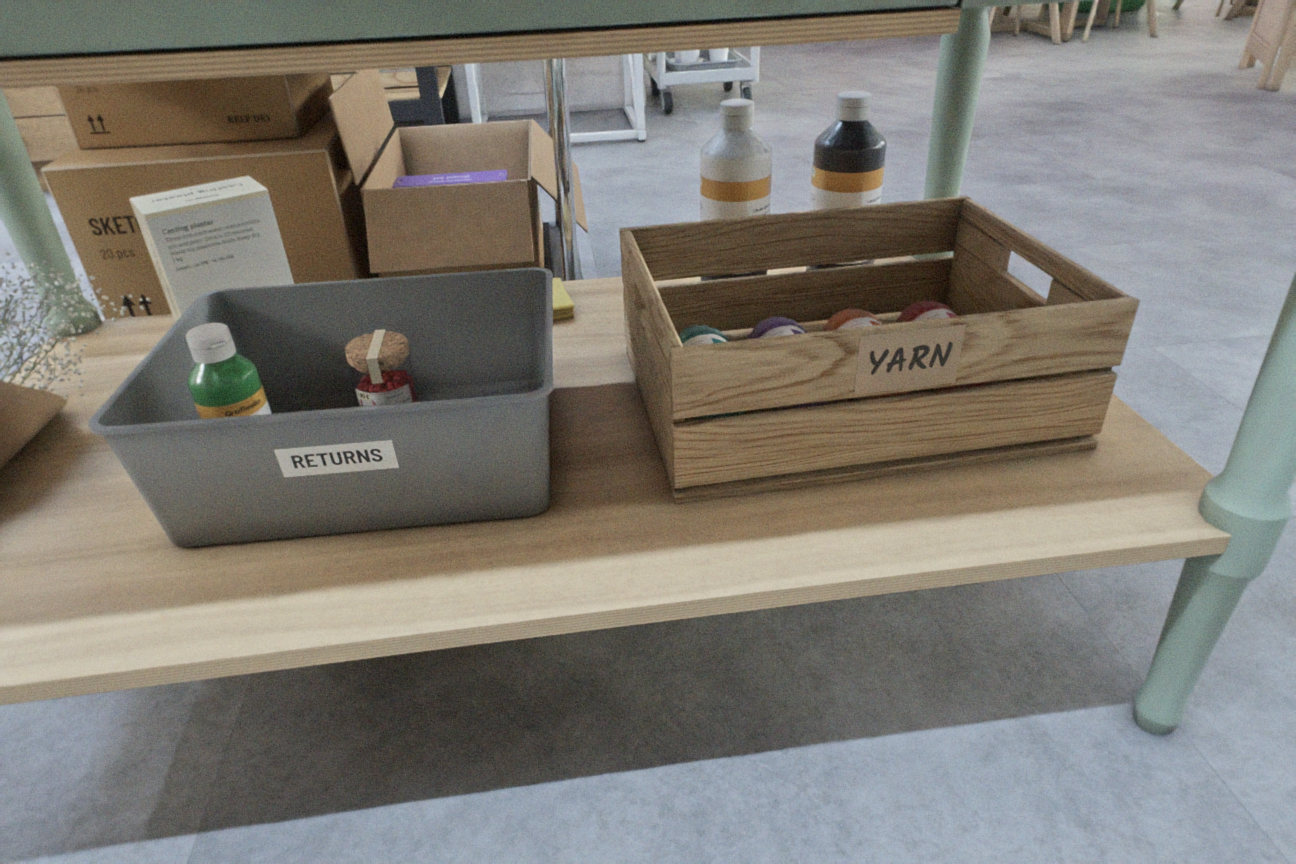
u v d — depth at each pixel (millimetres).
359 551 705
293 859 749
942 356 707
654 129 2984
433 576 675
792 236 943
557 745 838
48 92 2383
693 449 715
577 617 636
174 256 946
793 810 771
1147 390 1369
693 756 822
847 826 756
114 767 837
